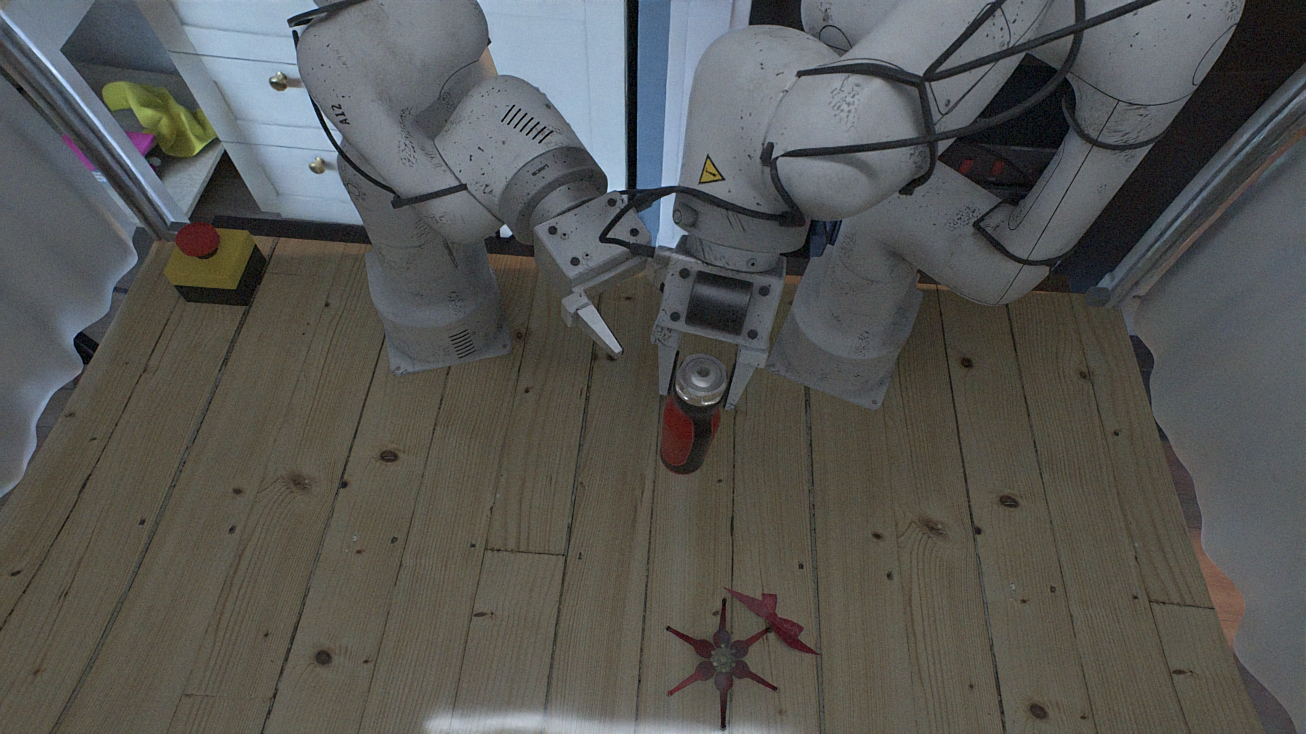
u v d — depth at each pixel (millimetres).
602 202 540
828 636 738
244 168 1864
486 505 793
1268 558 735
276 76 1600
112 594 740
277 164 1843
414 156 537
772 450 834
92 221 867
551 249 521
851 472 824
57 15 1452
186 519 778
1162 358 891
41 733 685
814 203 379
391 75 515
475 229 570
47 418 1770
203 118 1924
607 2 1423
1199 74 488
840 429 850
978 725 703
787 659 726
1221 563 780
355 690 702
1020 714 709
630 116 1747
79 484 794
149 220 928
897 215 661
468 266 845
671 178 1648
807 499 807
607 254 524
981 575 773
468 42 526
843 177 367
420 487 801
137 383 853
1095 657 737
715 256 442
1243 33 1373
